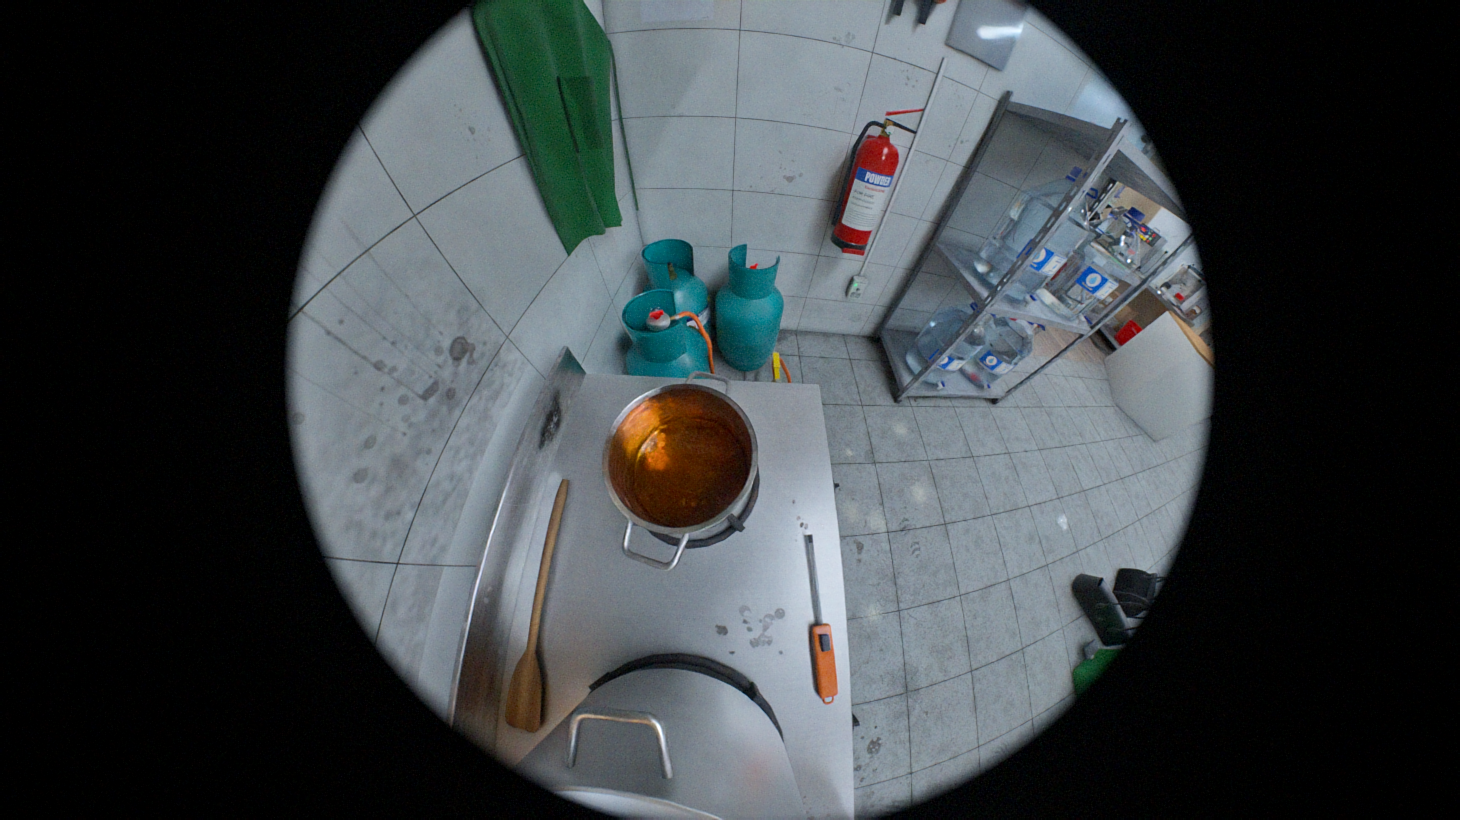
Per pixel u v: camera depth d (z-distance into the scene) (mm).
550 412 480
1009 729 442
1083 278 655
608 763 103
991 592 766
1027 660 586
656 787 90
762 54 541
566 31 297
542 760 97
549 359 547
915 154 742
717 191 899
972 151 694
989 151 680
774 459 540
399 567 187
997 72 474
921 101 600
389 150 154
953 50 461
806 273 1207
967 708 520
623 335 967
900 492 1022
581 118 439
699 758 127
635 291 1050
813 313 1419
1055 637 617
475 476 338
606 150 612
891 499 1003
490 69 234
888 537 912
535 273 472
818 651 325
